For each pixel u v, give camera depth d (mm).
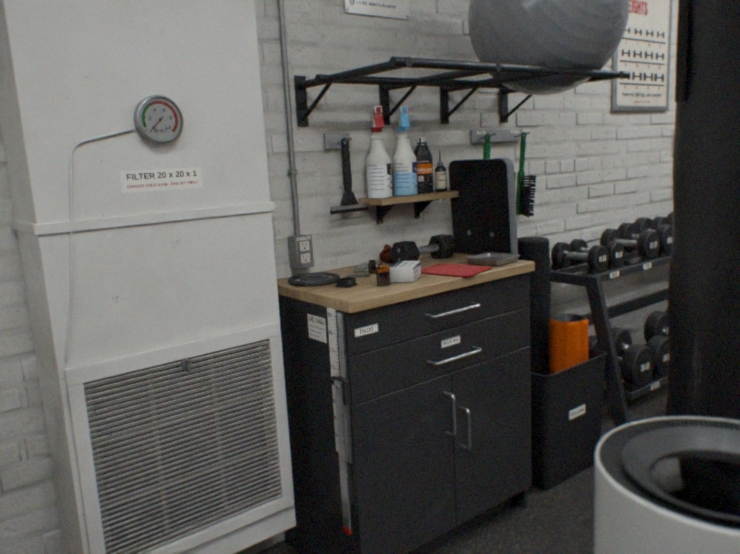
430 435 1964
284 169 2062
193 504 1760
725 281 1076
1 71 1460
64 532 1722
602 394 2593
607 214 3207
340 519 1900
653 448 691
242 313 1753
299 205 2114
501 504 2328
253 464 1810
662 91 3368
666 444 699
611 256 2735
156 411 1621
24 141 1390
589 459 2600
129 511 1613
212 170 1656
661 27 3295
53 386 1545
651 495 606
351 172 2227
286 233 2088
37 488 1713
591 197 3107
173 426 1652
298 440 2030
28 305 1640
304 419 1979
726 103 1036
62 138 1434
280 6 1965
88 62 1449
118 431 1606
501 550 2102
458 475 2062
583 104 2988
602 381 2578
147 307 1591
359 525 1827
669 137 3493
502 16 2062
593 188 3104
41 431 1705
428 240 2485
